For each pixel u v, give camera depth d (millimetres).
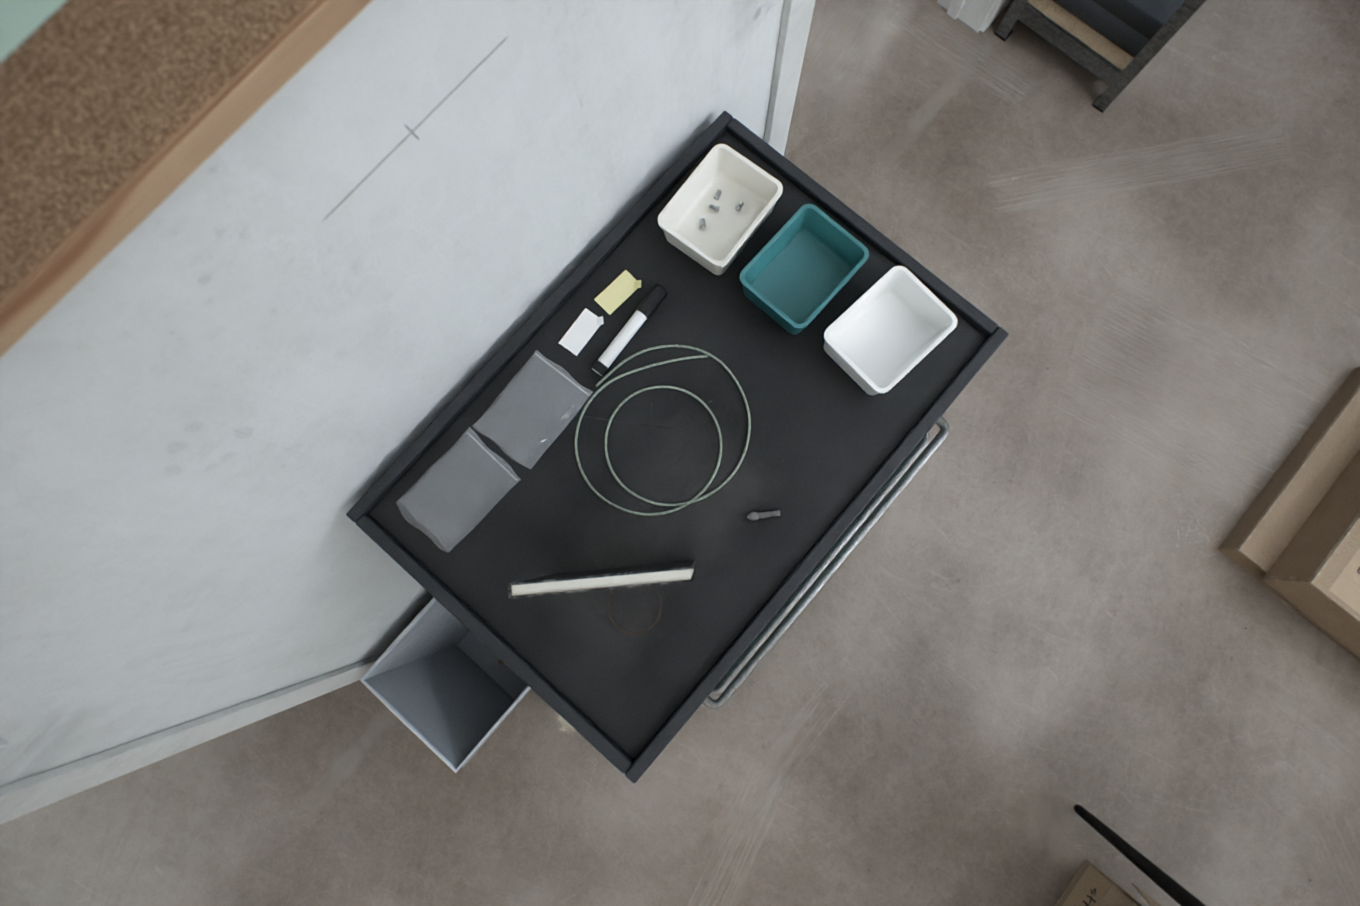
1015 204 1748
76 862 1536
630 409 771
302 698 1081
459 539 751
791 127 1784
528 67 512
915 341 777
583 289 792
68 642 544
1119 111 1784
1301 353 1686
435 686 1363
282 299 474
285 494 650
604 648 733
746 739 1563
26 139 283
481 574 745
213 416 499
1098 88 1794
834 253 791
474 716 1376
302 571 794
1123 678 1577
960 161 1767
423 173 500
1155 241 1731
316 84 383
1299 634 1588
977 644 1590
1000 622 1597
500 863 1529
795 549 747
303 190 425
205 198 377
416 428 776
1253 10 1824
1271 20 1819
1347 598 1415
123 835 1543
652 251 798
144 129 317
